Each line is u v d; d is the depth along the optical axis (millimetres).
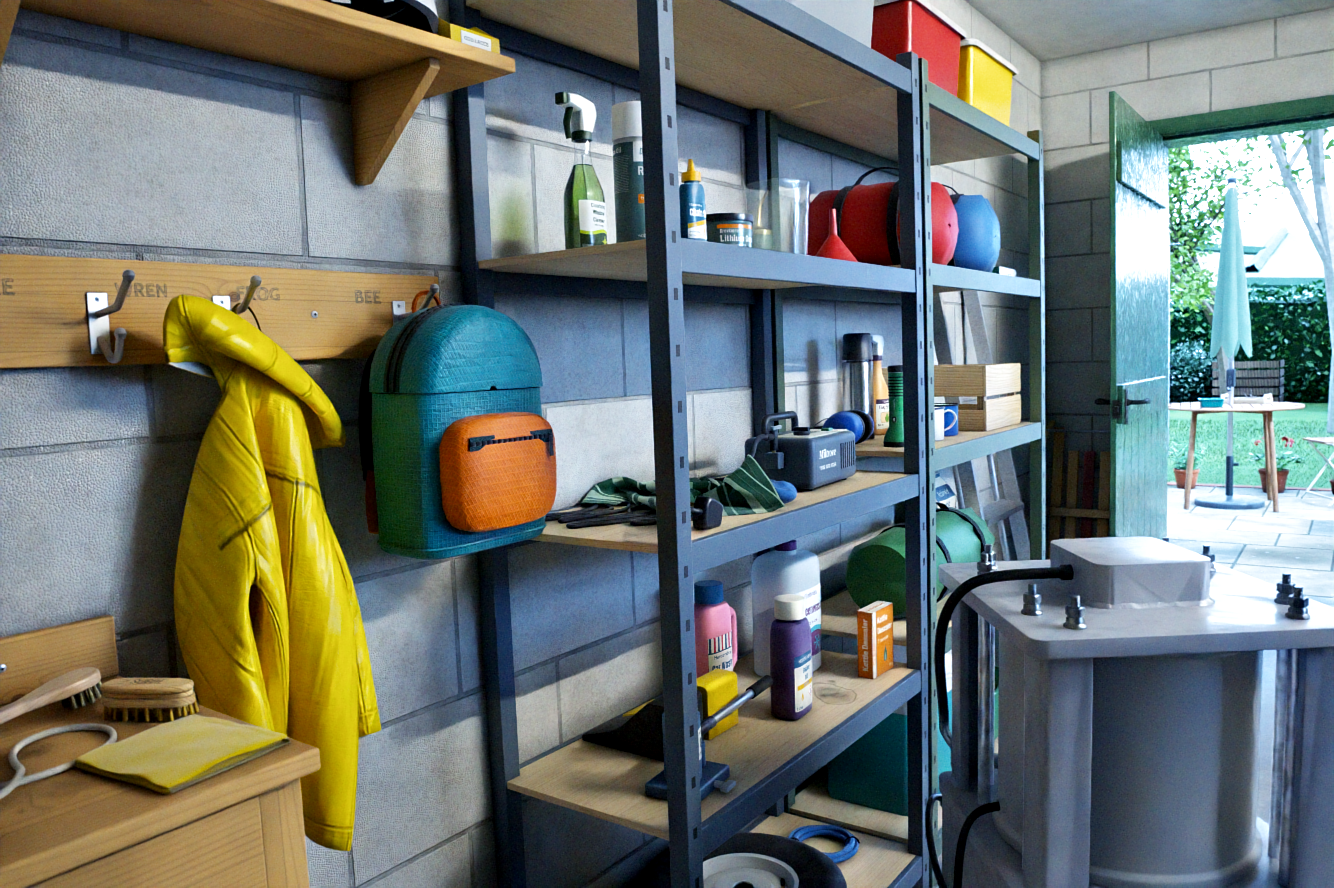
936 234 2199
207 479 1108
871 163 2699
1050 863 1198
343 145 1349
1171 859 1229
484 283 1521
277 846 861
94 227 1086
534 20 1553
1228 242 6800
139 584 1137
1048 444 4224
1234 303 6786
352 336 1349
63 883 706
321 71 1293
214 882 803
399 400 1249
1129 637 1153
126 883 744
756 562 2050
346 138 1353
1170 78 3804
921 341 2016
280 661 1109
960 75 2434
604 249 1360
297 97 1289
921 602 2051
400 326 1297
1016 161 3833
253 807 831
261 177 1251
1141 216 3500
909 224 1986
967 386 2540
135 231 1123
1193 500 7270
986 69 2499
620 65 1806
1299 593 1196
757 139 2174
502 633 1570
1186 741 1214
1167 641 1153
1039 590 1392
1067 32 3700
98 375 1094
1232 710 1224
